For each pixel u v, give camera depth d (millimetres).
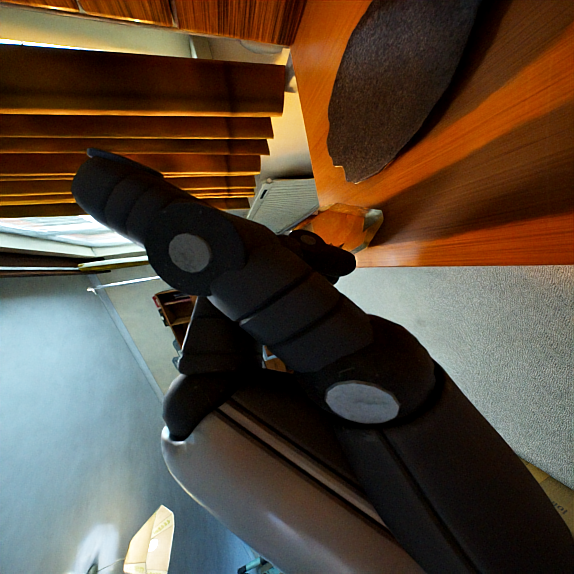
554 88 56
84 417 1711
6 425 1203
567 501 619
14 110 199
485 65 66
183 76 210
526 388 669
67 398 1625
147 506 2041
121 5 111
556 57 54
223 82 222
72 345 1845
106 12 112
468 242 86
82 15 159
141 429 2360
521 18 57
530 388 659
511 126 65
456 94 74
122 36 266
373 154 108
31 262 1454
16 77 182
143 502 2009
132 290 2604
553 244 65
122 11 113
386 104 93
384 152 102
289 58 221
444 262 98
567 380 573
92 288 1038
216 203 580
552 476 684
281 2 120
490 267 650
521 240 71
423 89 78
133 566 1306
